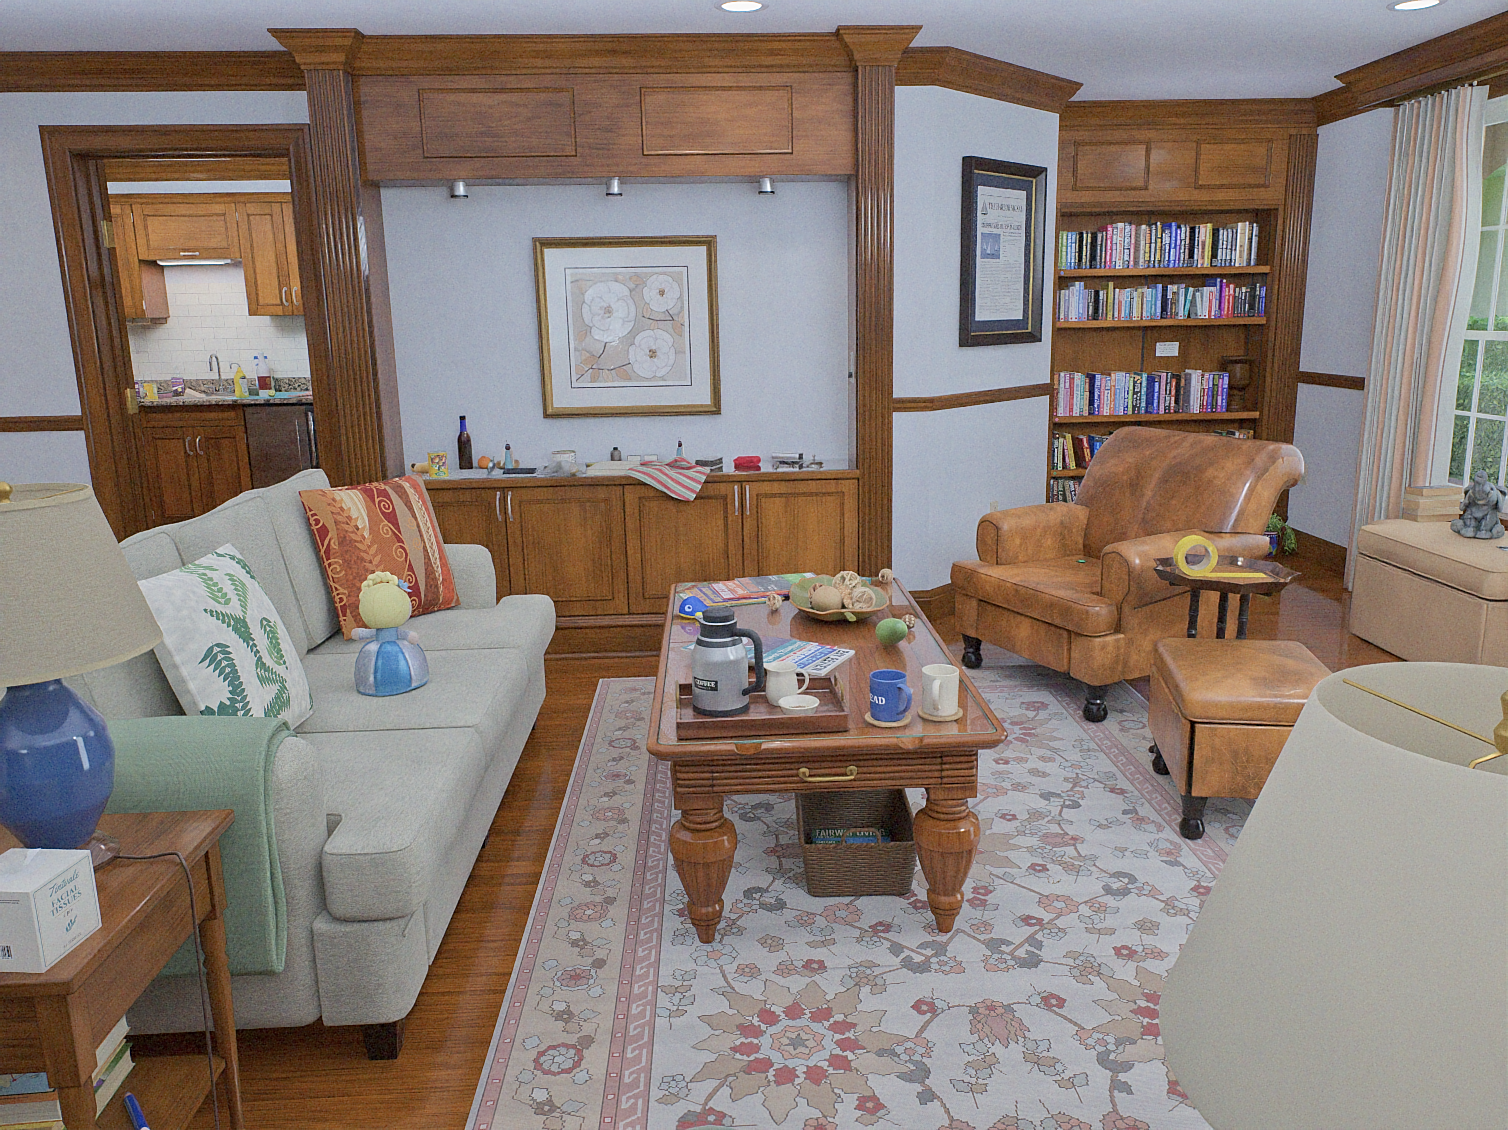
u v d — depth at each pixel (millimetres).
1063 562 4311
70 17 3910
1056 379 6280
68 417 4759
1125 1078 2096
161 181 7458
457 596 3679
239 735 2020
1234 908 671
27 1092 1712
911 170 4749
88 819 1686
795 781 2441
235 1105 1969
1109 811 3195
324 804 2175
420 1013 2339
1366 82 5166
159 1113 1811
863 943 2554
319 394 4804
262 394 7253
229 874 1983
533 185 4675
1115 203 6046
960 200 4928
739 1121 2002
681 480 4572
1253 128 6002
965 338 5024
